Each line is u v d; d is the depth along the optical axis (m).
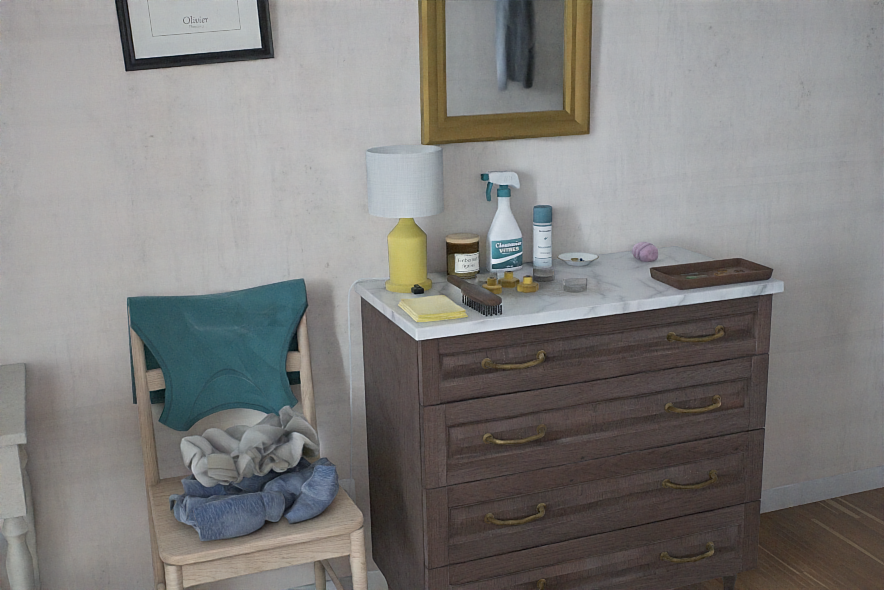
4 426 1.958
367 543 2.753
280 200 2.462
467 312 2.265
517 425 2.317
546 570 2.439
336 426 2.645
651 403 2.430
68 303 2.347
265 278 2.493
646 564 2.533
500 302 2.232
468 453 2.295
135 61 2.268
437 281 2.537
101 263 2.352
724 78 2.809
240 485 2.232
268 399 2.470
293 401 2.488
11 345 2.325
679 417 2.474
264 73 2.383
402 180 2.341
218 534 2.107
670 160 2.809
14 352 2.331
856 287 3.135
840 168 3.013
